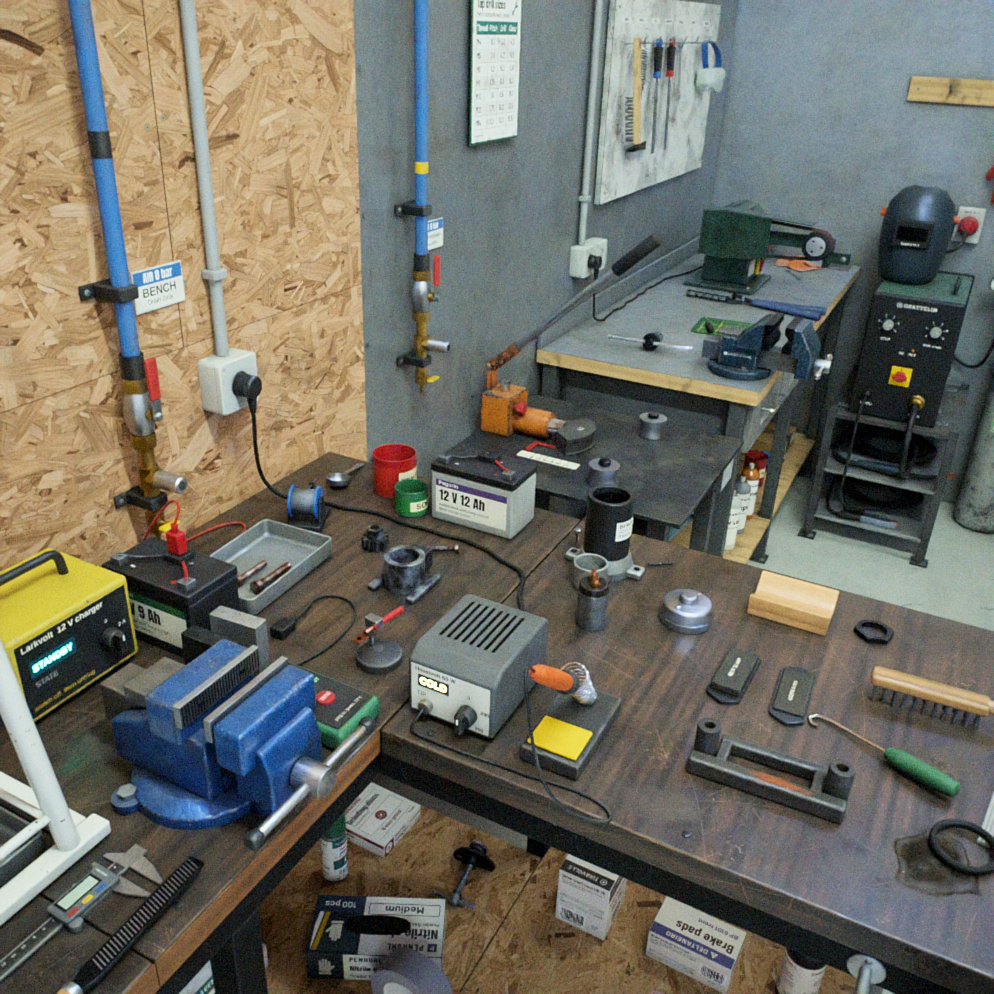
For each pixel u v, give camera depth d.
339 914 1.679
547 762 1.042
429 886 1.822
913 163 3.428
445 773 1.075
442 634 1.110
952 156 3.361
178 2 1.259
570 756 1.032
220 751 0.889
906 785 1.045
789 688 1.178
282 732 0.921
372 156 1.723
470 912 1.772
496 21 1.970
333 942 1.628
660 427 2.292
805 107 3.523
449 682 1.074
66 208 1.183
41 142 1.131
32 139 1.120
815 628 1.299
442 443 2.238
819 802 0.990
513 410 2.265
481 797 1.068
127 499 1.381
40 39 1.098
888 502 3.591
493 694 1.050
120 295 1.222
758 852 0.954
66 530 1.305
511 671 1.078
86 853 0.924
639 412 2.570
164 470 1.445
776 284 3.328
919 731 1.127
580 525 1.560
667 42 2.751
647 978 1.661
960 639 1.302
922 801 1.024
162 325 1.371
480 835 1.940
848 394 3.496
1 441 1.180
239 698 0.913
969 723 1.143
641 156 2.910
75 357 1.249
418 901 1.709
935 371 3.143
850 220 3.602
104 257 1.252
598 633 1.286
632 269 3.150
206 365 1.445
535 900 1.801
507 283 2.341
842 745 1.101
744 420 2.421
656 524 1.980
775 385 2.622
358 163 1.690
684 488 2.064
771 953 1.714
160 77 1.263
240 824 0.964
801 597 1.354
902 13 3.265
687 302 3.070
